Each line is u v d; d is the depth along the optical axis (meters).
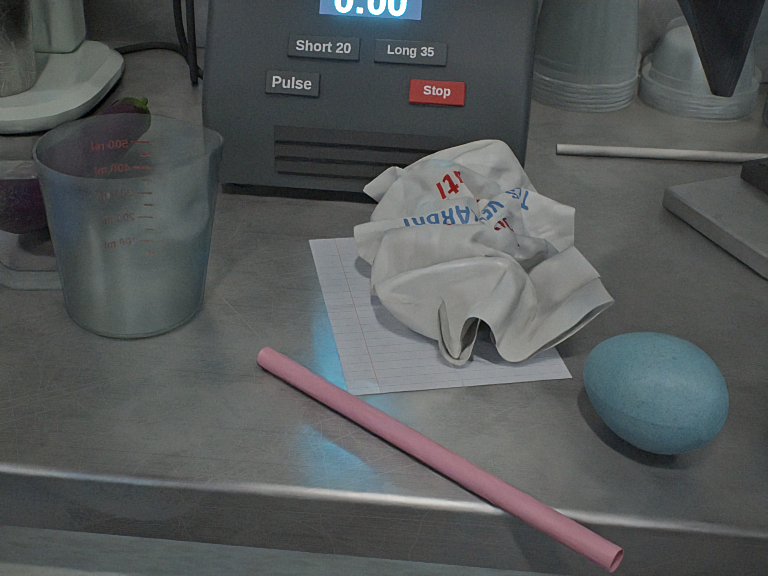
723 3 0.481
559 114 0.941
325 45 0.727
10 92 0.868
